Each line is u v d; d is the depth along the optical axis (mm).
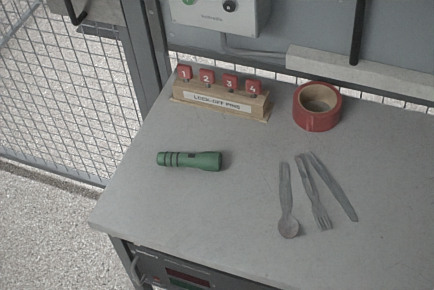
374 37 1019
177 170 1068
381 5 957
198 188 1038
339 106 1078
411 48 1005
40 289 1847
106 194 1043
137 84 1454
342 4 988
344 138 1088
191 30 1183
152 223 997
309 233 962
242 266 932
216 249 956
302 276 913
